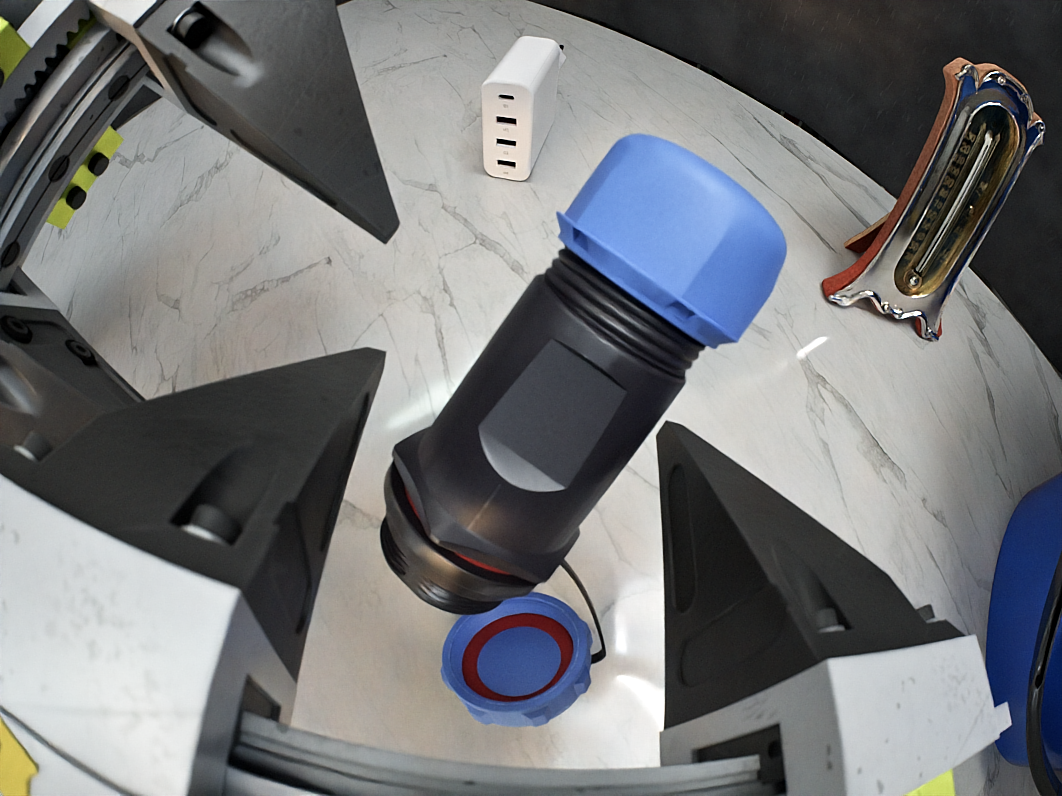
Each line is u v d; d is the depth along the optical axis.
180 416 0.052
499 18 0.425
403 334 0.244
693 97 0.360
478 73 0.361
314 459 0.055
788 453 0.223
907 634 0.050
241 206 0.287
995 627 0.168
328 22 0.064
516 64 0.239
